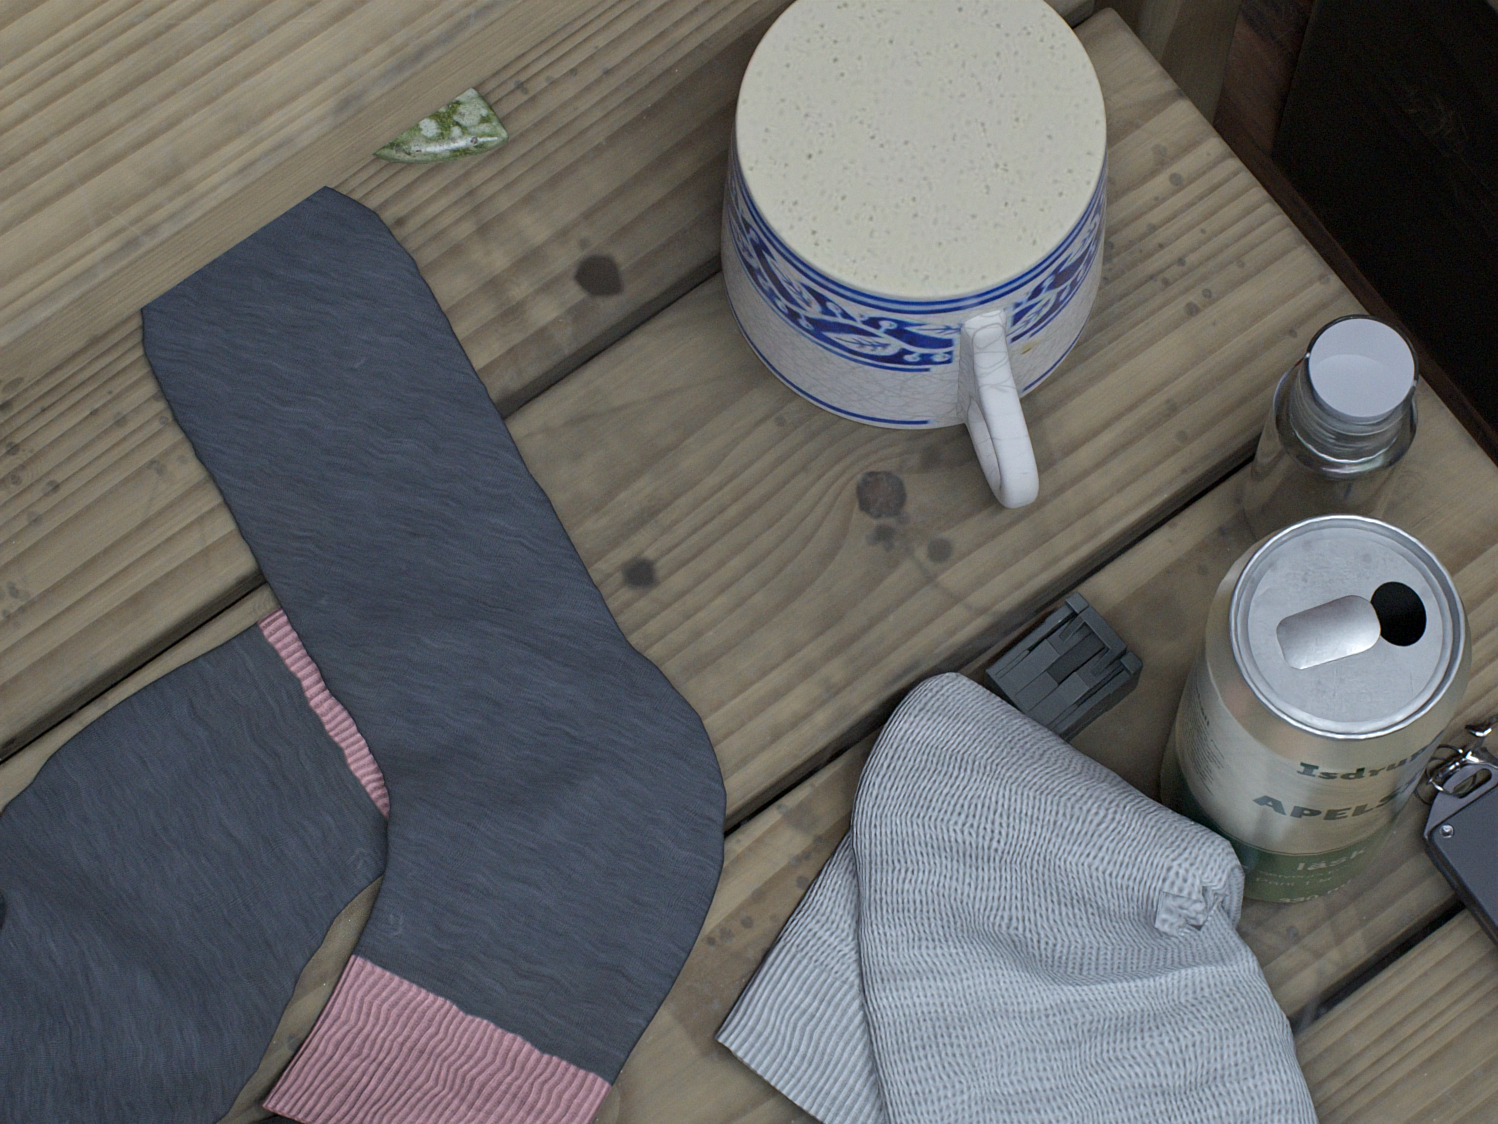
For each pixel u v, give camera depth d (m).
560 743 1.068
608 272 1.113
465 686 1.070
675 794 1.067
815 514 1.093
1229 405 1.101
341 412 1.099
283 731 1.073
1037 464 1.096
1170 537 1.090
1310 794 0.954
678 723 1.073
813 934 1.050
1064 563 1.088
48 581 1.089
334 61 0.693
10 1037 1.041
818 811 1.069
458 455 1.095
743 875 1.064
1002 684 1.061
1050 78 1.039
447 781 1.060
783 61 1.041
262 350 1.104
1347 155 1.439
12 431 1.102
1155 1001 1.034
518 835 1.055
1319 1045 1.049
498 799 1.058
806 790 1.070
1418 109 1.362
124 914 1.055
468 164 1.123
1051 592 1.096
